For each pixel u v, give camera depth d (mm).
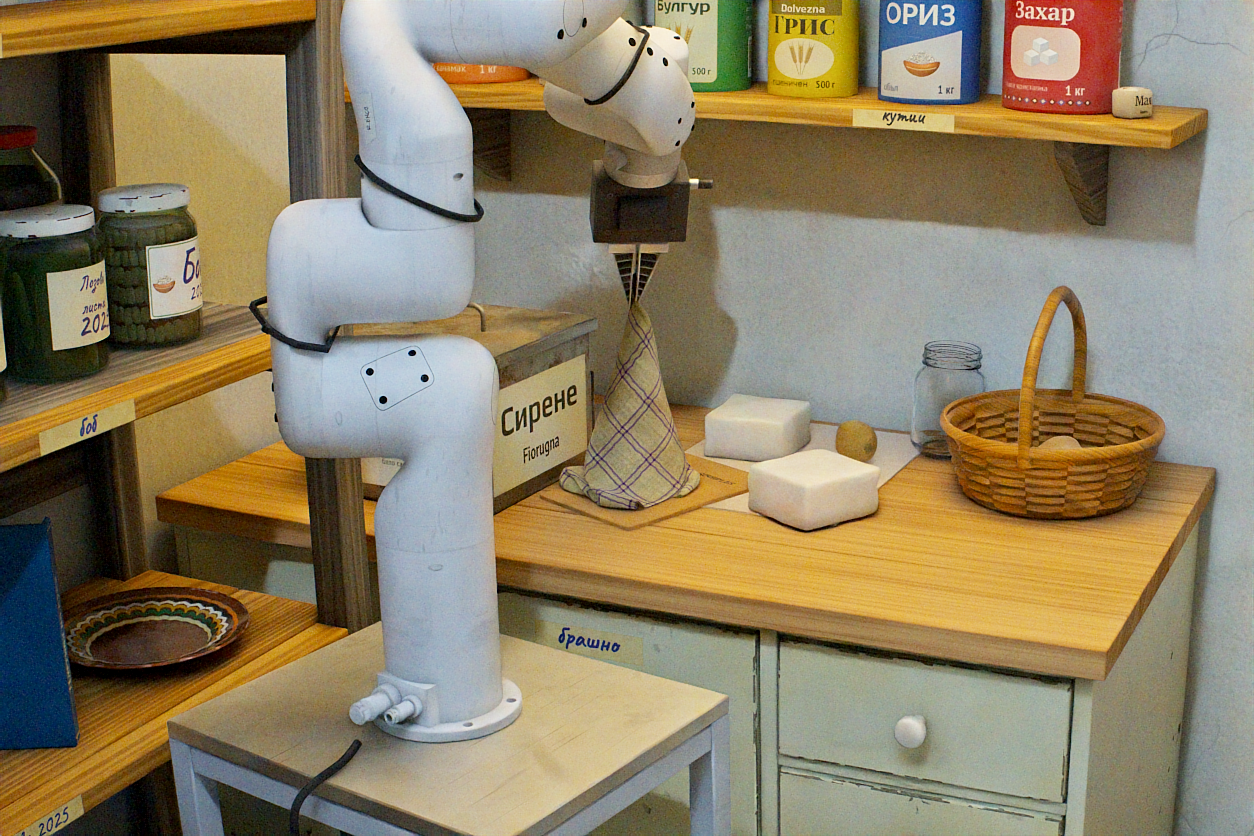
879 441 2123
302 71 1551
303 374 1304
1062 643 1558
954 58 1890
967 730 1632
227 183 1950
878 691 1652
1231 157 1974
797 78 1939
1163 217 2016
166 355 1488
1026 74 1849
